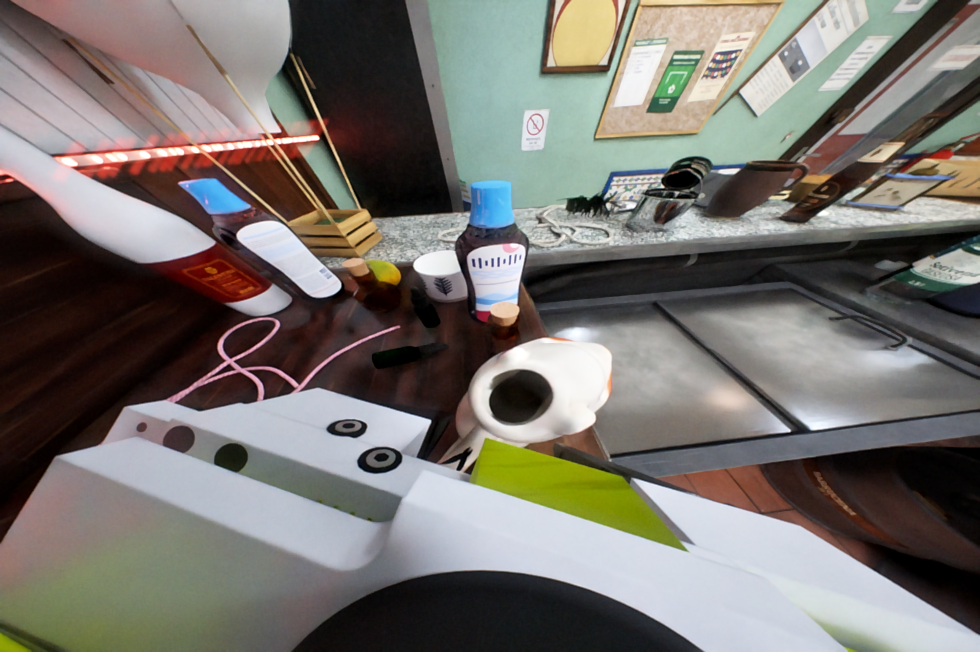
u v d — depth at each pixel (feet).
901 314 1.734
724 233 1.673
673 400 1.401
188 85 0.857
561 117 3.849
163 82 1.118
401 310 1.129
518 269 0.706
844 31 3.281
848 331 1.718
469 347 0.926
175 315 0.977
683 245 1.606
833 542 2.481
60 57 0.822
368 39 1.828
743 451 1.121
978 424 1.177
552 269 2.064
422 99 2.178
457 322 1.046
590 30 3.030
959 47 3.608
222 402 0.775
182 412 0.171
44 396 0.661
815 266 2.304
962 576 2.033
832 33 3.286
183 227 0.783
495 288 0.751
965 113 4.484
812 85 3.825
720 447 1.138
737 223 1.814
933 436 1.142
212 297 0.962
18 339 0.637
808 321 1.813
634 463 1.099
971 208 1.885
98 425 0.728
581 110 3.793
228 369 0.883
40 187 0.586
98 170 0.810
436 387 0.790
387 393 0.779
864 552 2.417
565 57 3.226
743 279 2.588
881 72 3.763
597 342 1.786
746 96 3.841
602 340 1.800
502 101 3.585
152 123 1.052
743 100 3.909
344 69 1.956
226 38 0.737
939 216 1.777
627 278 2.321
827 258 2.386
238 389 0.812
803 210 1.709
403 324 1.048
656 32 3.099
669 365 1.598
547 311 2.061
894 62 3.666
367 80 2.028
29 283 0.666
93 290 0.776
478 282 0.720
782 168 1.522
